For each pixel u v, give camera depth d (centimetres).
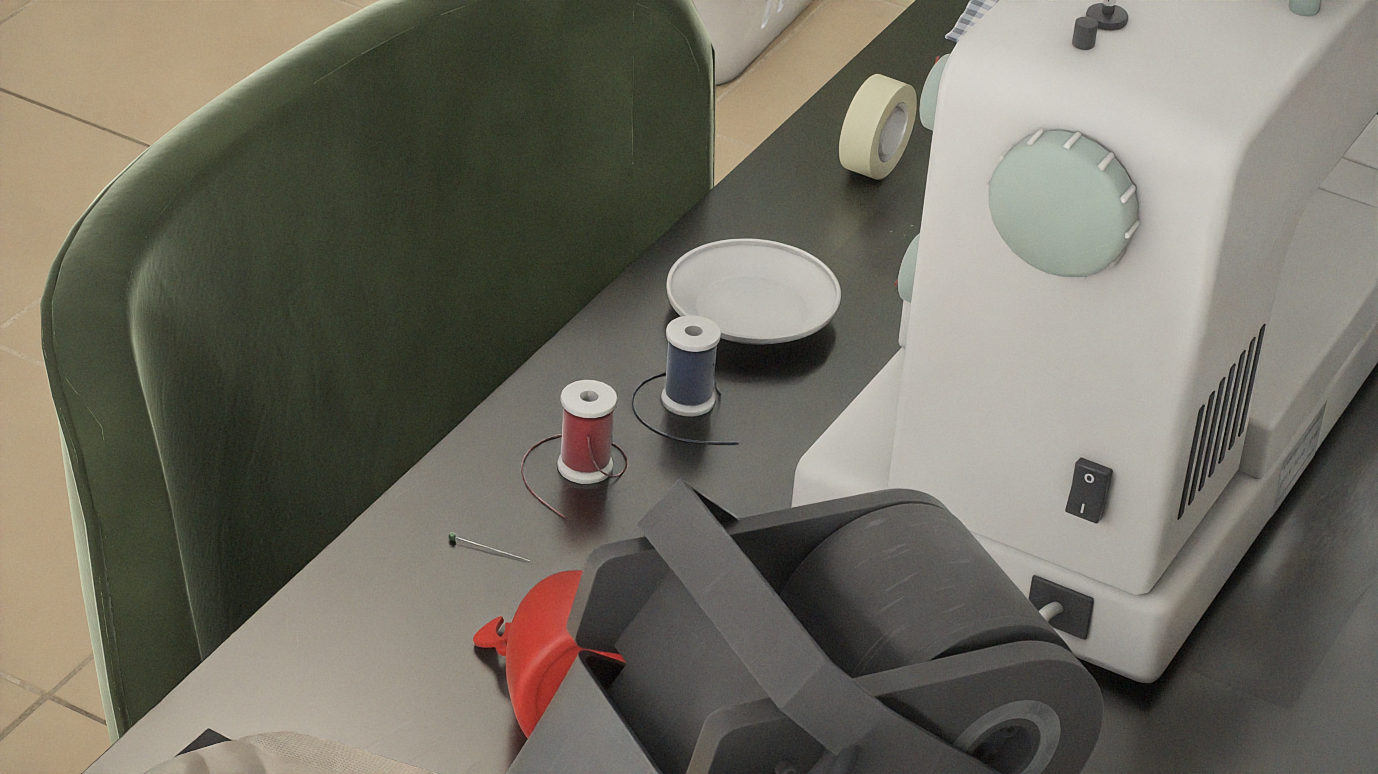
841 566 87.4
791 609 88.2
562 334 165.4
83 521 144.4
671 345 158.9
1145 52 134.4
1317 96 137.7
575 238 178.9
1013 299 137.9
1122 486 140.1
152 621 147.1
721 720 80.3
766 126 319.1
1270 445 149.2
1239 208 132.2
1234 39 135.8
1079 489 140.6
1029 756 86.2
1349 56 140.5
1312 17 137.7
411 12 166.6
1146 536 140.8
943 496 145.5
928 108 139.6
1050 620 145.7
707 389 160.1
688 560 84.2
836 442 150.3
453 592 148.6
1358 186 165.4
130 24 327.0
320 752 138.8
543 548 151.6
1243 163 130.2
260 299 161.0
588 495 155.0
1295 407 151.2
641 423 159.8
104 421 142.1
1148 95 131.7
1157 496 139.5
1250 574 153.3
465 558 150.6
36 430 272.9
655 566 86.0
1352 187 165.3
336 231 165.4
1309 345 153.7
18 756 241.2
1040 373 139.2
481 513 153.4
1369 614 151.5
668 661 85.4
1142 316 135.0
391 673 143.9
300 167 161.5
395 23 165.7
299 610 146.9
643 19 173.5
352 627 146.2
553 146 175.5
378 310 170.1
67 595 256.2
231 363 159.6
